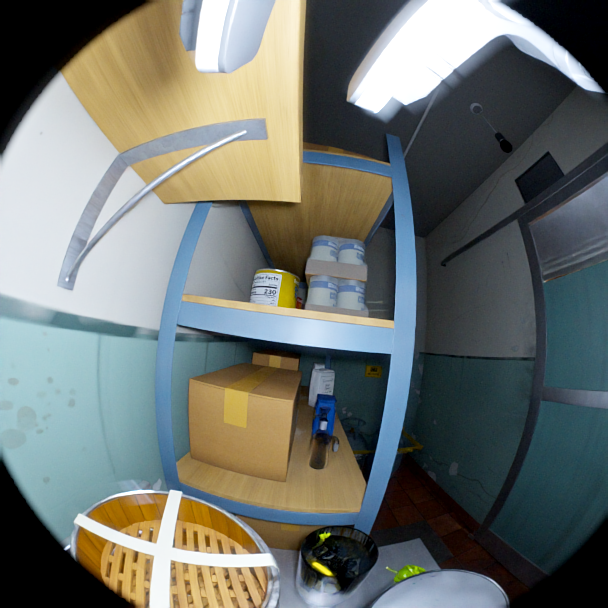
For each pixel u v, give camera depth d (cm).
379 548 15.8
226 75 6.8
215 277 49.0
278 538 27.6
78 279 10.9
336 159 34.5
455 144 81.5
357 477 34.1
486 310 107.8
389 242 200.2
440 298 168.0
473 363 112.8
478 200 112.0
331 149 49.5
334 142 104.4
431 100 56.7
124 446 15.5
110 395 15.6
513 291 84.5
